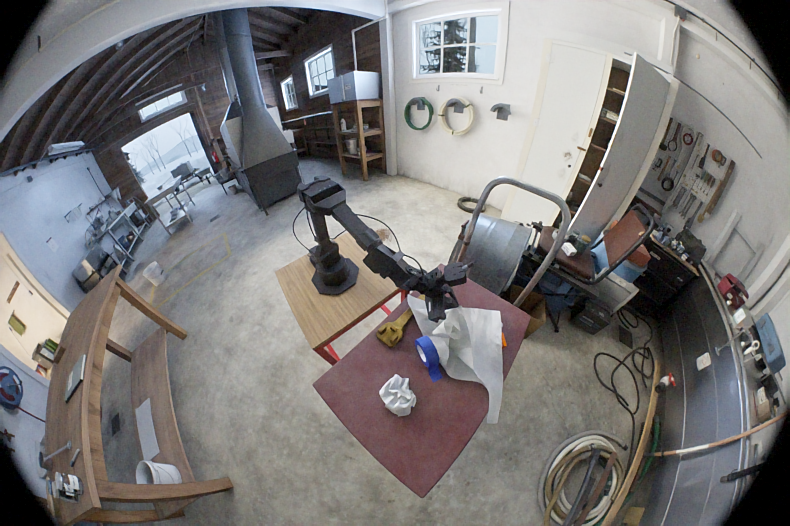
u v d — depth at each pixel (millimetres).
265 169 2158
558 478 421
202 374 929
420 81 1965
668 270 675
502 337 530
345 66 2491
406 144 2797
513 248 929
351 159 3985
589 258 928
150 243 2386
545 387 846
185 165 4807
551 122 1059
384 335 580
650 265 820
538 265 1026
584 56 553
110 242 1755
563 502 306
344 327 630
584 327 1013
